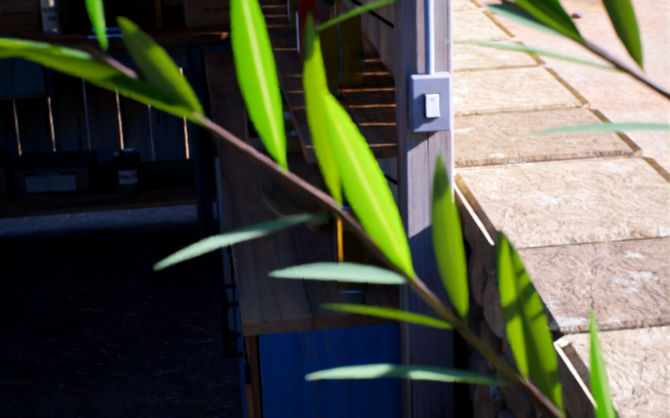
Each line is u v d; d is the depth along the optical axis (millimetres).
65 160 5016
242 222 3094
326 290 2717
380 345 2643
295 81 2961
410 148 2407
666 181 2520
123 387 4087
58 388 4090
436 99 2343
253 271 2822
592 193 2466
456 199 2532
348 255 2671
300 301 2671
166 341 4381
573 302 2026
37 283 4868
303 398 2660
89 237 5276
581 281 2096
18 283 4874
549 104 3019
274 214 3106
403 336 2583
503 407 2374
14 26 4799
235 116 3906
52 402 4015
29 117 5219
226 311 4581
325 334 2620
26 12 4790
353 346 2636
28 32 4767
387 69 3061
